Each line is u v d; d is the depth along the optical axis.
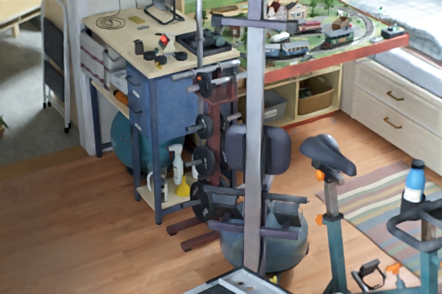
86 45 4.548
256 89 3.343
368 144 5.254
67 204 4.684
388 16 5.090
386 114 5.191
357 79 5.359
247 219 3.668
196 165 4.285
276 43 4.607
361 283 3.539
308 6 5.145
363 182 4.863
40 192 4.789
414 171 2.863
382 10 5.172
